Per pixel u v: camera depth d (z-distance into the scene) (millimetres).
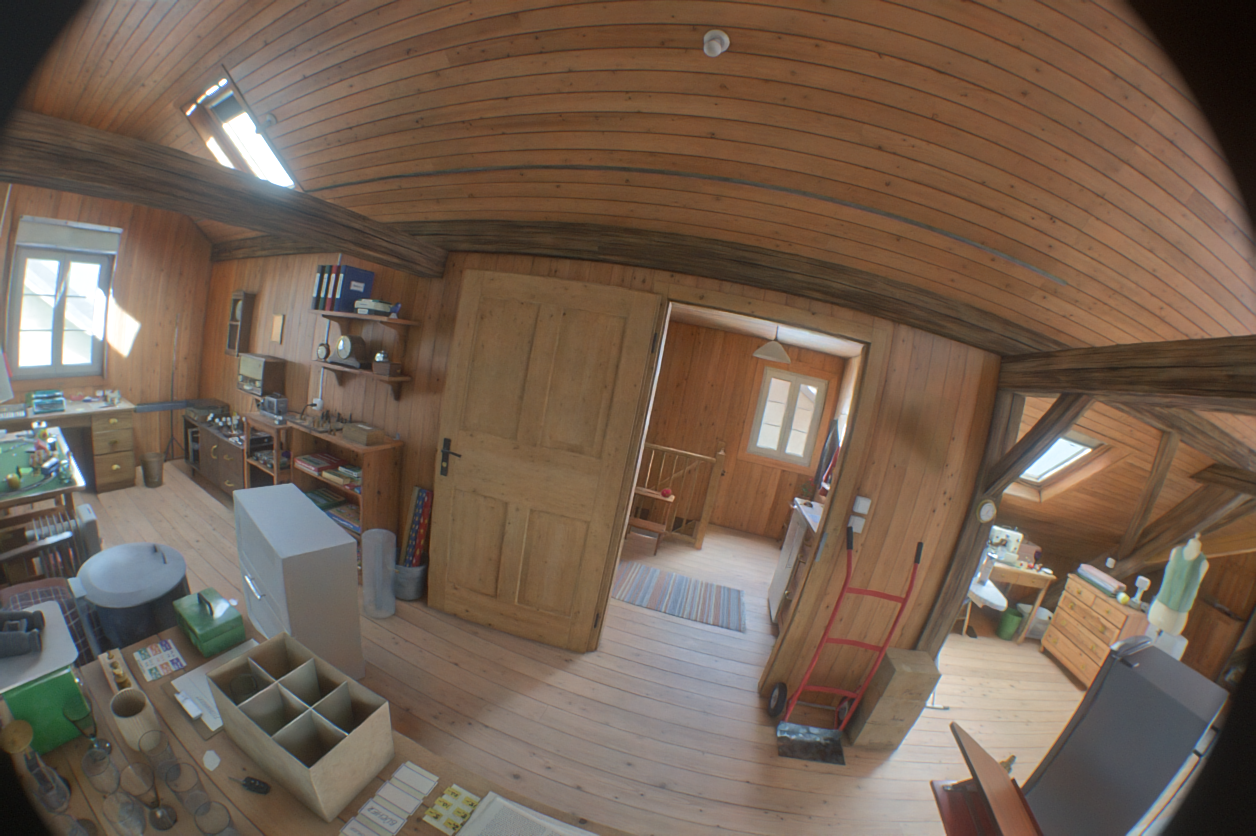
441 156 1861
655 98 1353
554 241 2138
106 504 2015
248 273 2984
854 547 1946
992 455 1647
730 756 1675
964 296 1583
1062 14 404
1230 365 329
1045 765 713
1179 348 521
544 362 2137
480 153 1802
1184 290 747
